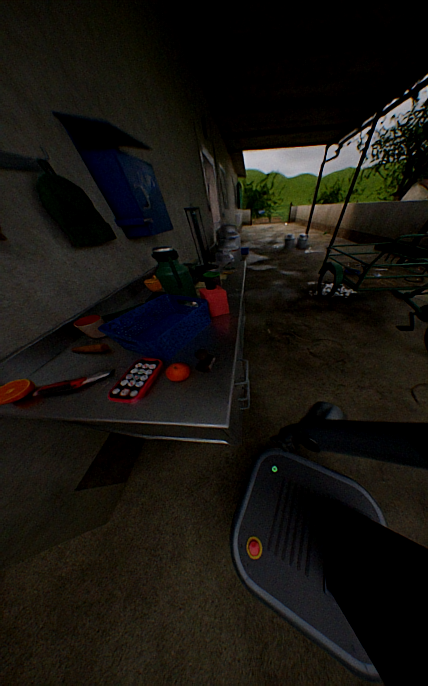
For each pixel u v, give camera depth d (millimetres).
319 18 1439
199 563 621
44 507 502
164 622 536
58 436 539
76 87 604
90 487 644
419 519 671
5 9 430
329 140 4149
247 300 2368
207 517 713
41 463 496
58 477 538
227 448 915
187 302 699
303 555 496
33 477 477
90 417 349
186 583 589
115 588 591
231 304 722
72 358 504
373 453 252
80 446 608
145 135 997
